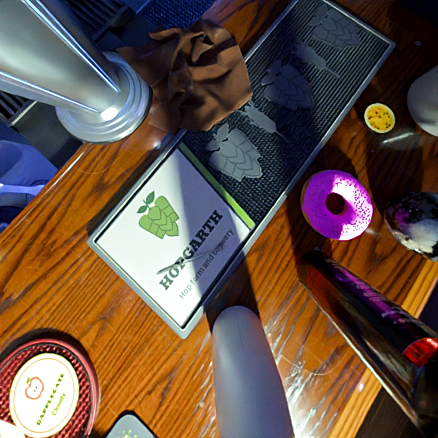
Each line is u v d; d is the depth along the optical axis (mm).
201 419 310
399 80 410
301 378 319
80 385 315
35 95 229
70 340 327
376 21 435
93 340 329
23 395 308
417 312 335
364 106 400
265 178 370
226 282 344
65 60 213
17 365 317
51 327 333
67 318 335
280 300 339
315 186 341
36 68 191
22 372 314
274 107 389
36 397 308
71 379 312
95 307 338
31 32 167
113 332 331
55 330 332
